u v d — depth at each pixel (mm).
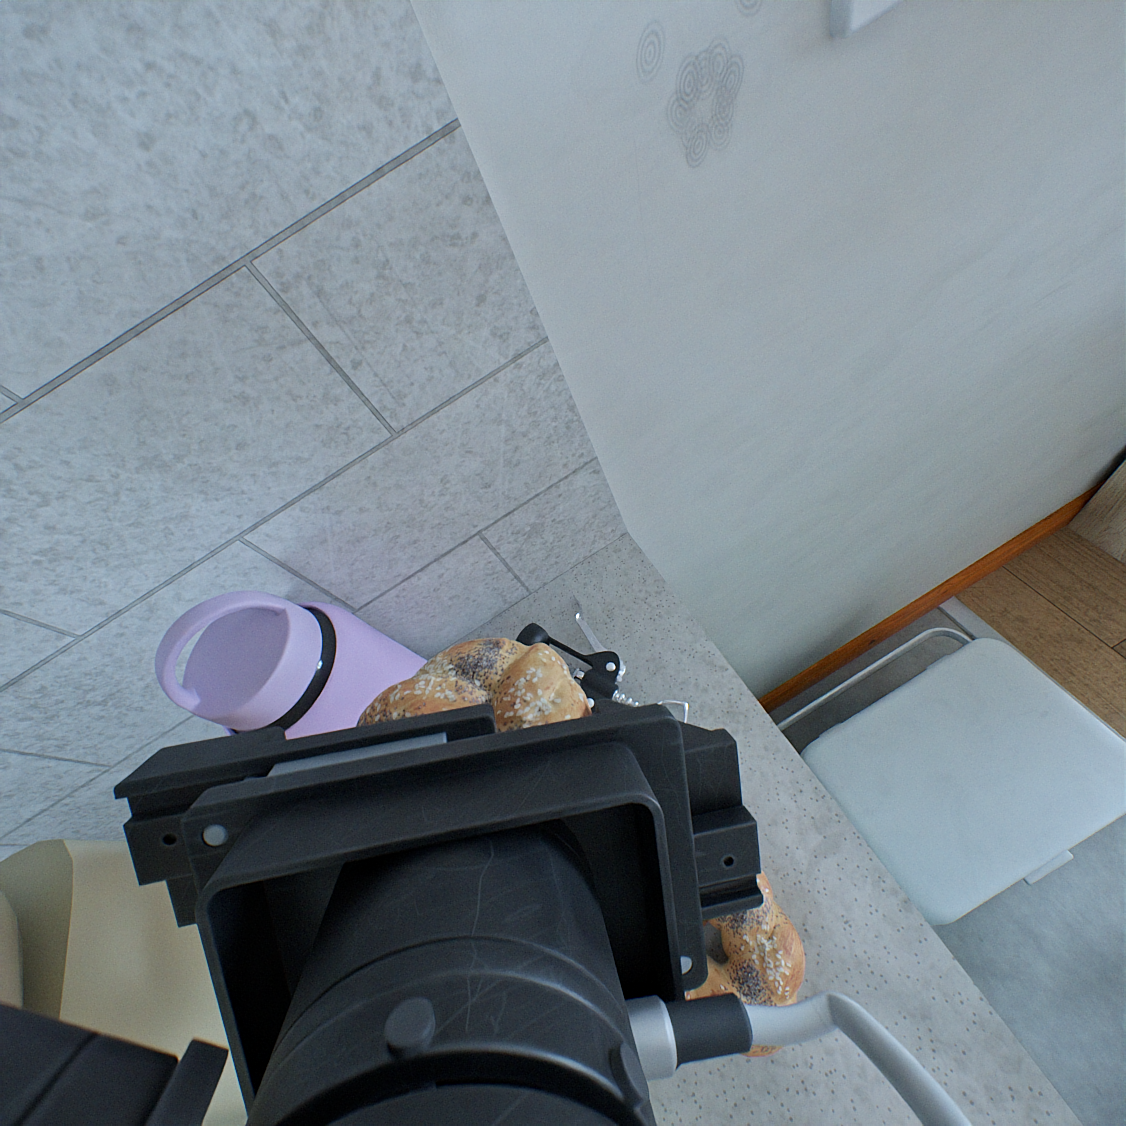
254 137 175
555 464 343
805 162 279
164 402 218
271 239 196
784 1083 249
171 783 121
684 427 387
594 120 222
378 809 102
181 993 179
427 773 110
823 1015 98
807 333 374
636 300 293
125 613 280
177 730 362
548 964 75
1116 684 986
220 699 249
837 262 339
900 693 803
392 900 84
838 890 278
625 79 217
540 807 96
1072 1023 801
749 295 326
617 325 299
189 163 172
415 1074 60
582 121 221
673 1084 261
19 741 308
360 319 229
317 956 83
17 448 207
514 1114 55
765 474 483
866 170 300
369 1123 54
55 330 187
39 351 189
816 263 332
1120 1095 754
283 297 210
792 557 647
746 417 411
